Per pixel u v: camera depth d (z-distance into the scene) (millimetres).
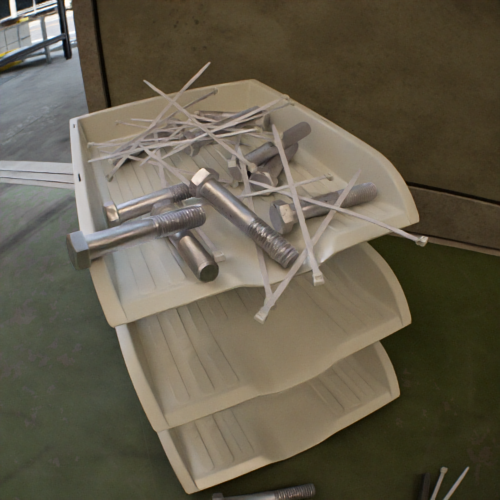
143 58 665
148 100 538
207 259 281
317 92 617
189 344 407
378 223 304
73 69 2133
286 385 364
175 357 394
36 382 498
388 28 505
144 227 288
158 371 378
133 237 283
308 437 430
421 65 524
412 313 571
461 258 659
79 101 1513
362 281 451
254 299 453
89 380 505
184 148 437
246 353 394
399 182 353
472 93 517
